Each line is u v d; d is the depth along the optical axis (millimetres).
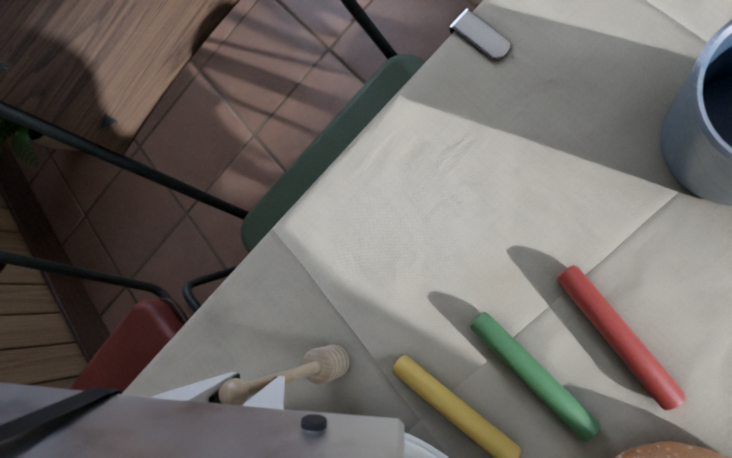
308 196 312
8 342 1125
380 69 630
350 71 1172
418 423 268
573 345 242
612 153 245
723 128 221
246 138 1270
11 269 1296
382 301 284
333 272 298
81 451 89
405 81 611
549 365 245
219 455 90
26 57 439
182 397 174
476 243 267
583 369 239
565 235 249
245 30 1314
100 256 1433
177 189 627
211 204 678
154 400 116
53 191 1554
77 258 1472
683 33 238
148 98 535
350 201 299
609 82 249
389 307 282
